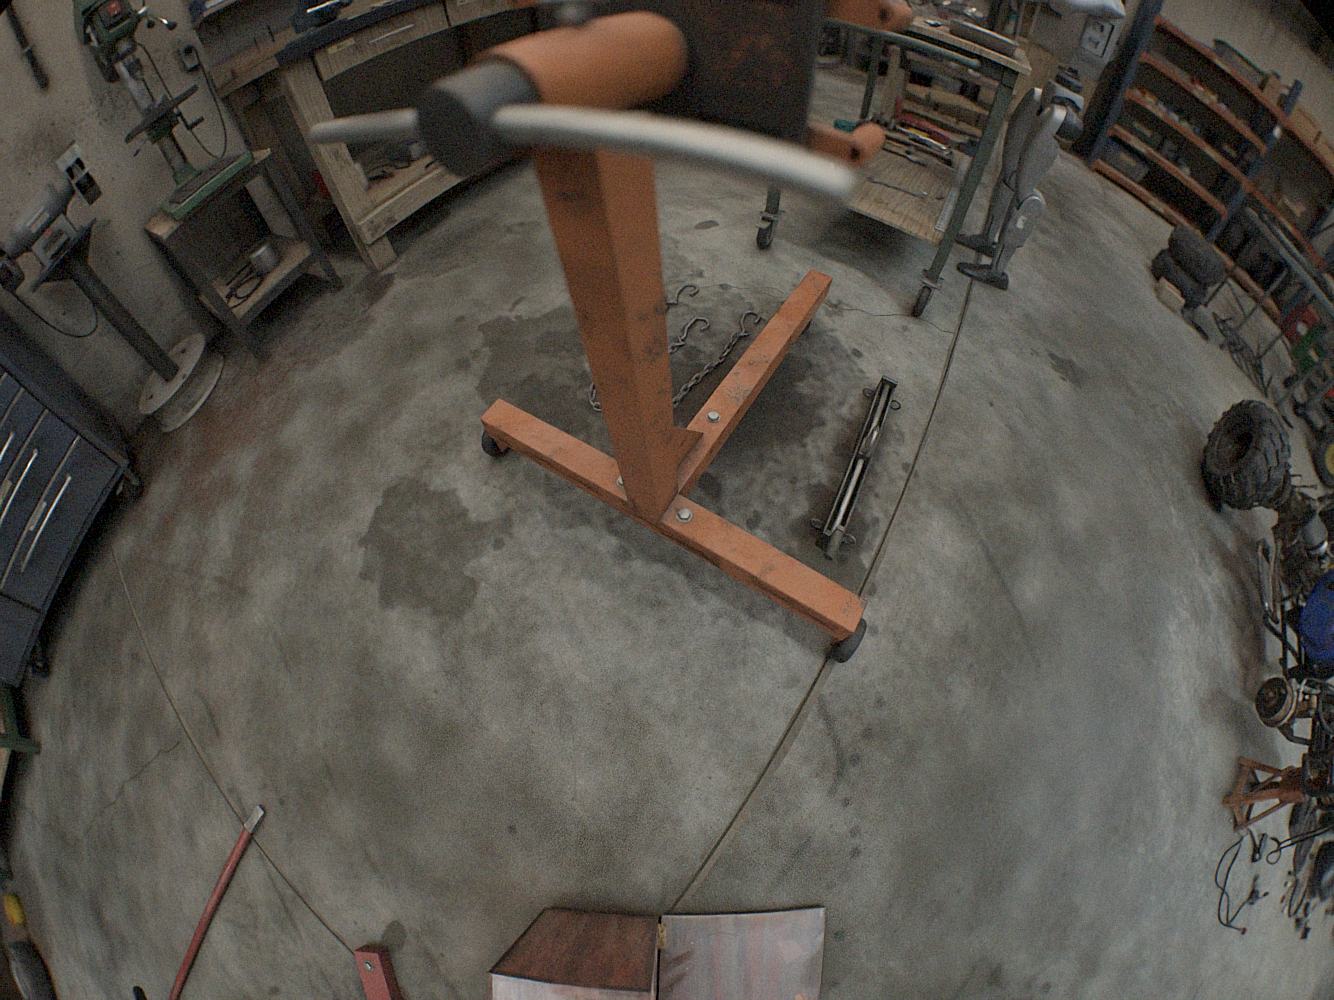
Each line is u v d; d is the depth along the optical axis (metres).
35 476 0.638
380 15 0.721
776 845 0.715
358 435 1.105
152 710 0.796
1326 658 0.388
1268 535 0.873
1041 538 0.924
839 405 1.083
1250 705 0.661
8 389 0.466
